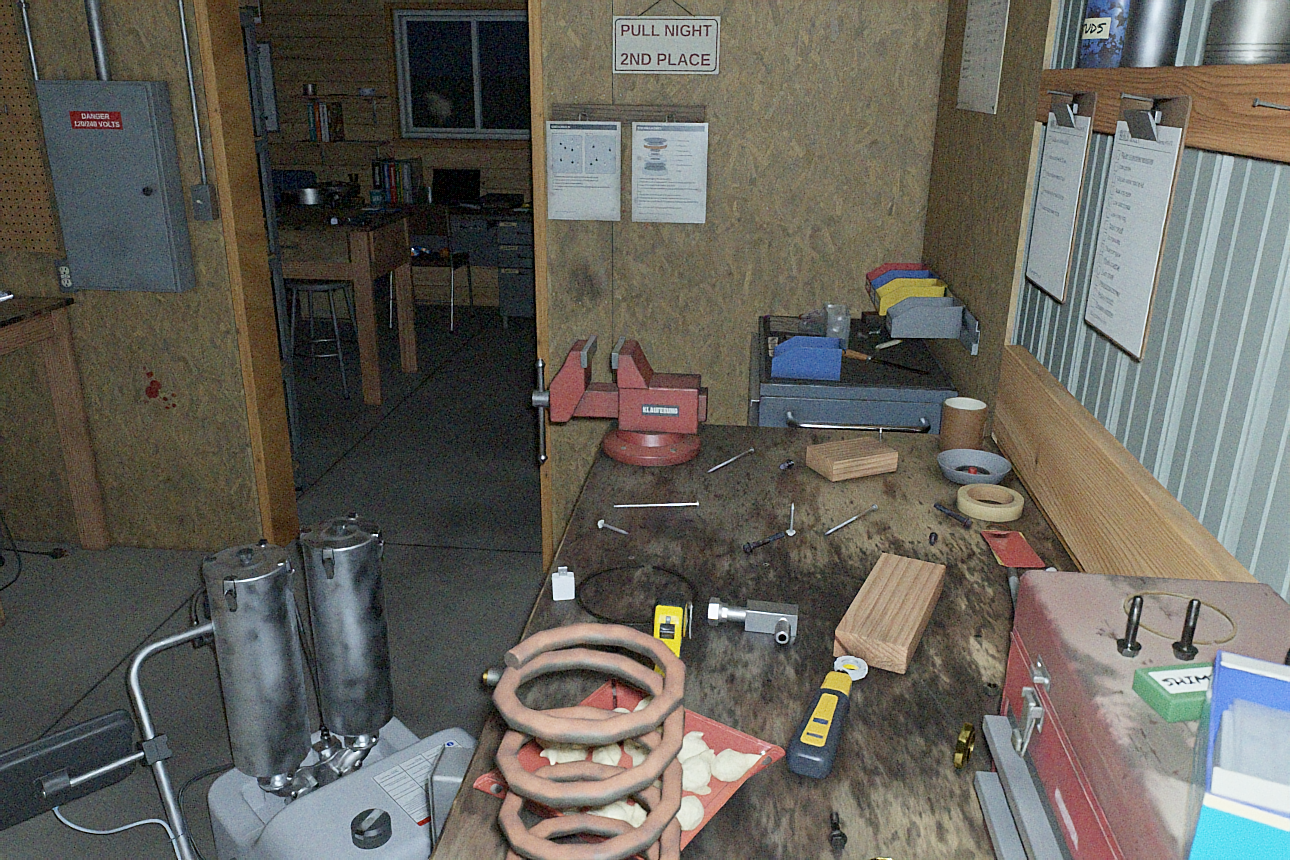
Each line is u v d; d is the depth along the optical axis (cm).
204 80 295.3
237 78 307.5
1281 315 122.1
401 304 549.4
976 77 227.4
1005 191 198.8
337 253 482.8
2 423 342.2
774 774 102.9
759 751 102.1
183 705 266.0
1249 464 128.5
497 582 332.0
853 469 178.2
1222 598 82.7
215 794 206.2
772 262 295.1
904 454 190.6
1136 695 69.6
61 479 347.2
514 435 467.0
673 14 275.1
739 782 96.4
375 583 202.4
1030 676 80.3
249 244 319.6
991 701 115.3
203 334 322.9
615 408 187.5
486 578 334.5
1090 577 86.0
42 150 307.9
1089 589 84.0
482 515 382.1
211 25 291.4
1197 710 66.5
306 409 500.0
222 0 296.8
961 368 231.0
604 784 61.8
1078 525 147.8
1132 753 63.7
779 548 152.1
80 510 346.2
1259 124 100.5
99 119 292.2
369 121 689.6
